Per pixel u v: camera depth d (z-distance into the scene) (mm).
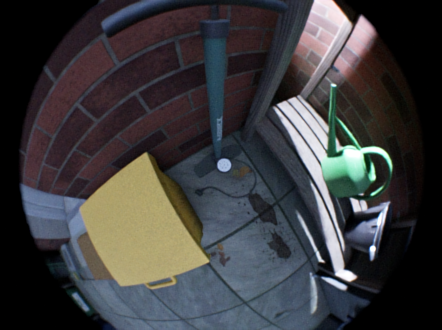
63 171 147
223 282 443
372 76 129
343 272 238
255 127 476
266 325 290
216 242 510
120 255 218
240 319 336
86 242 408
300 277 431
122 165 348
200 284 434
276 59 202
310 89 459
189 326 290
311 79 415
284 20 105
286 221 540
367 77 158
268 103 366
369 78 151
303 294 378
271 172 609
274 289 417
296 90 589
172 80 220
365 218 243
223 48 120
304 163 433
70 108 90
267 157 631
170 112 304
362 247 192
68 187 190
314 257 467
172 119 333
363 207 370
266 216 546
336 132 485
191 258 243
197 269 462
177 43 146
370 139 287
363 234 213
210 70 153
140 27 78
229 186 585
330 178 373
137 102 212
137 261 222
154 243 243
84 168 218
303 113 504
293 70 511
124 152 309
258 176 602
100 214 237
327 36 192
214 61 137
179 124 372
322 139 468
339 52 194
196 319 329
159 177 292
